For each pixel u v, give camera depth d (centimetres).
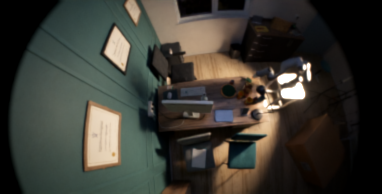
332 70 169.3
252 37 163.2
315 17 91.6
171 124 158.3
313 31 123.5
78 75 49.4
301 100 191.4
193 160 169.6
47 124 33.1
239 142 162.9
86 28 48.7
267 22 145.8
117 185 74.6
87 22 48.0
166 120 160.8
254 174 188.7
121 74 92.4
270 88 211.1
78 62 48.7
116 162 76.8
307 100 187.8
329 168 112.6
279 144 188.5
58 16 27.4
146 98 142.5
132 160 100.2
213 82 158.5
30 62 21.7
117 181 74.9
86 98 56.8
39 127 29.1
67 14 32.1
